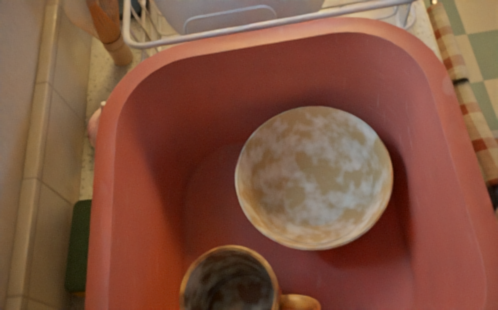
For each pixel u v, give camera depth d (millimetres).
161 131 507
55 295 495
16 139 495
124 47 635
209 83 497
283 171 536
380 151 479
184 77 486
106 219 406
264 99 520
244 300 488
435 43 600
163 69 470
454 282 391
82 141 609
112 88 644
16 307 434
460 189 373
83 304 523
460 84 619
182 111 514
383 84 479
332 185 527
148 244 456
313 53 473
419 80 432
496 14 1601
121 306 391
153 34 659
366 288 483
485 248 352
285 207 524
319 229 504
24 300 441
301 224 512
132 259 423
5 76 492
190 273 417
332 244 441
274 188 528
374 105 506
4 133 476
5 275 446
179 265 511
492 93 1480
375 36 447
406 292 476
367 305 476
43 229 490
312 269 499
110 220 405
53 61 562
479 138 581
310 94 518
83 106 626
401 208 503
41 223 488
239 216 536
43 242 487
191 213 545
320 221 512
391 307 472
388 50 449
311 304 409
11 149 484
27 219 470
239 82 498
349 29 454
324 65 487
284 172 536
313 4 562
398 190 508
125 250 415
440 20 664
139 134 478
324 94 519
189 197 554
